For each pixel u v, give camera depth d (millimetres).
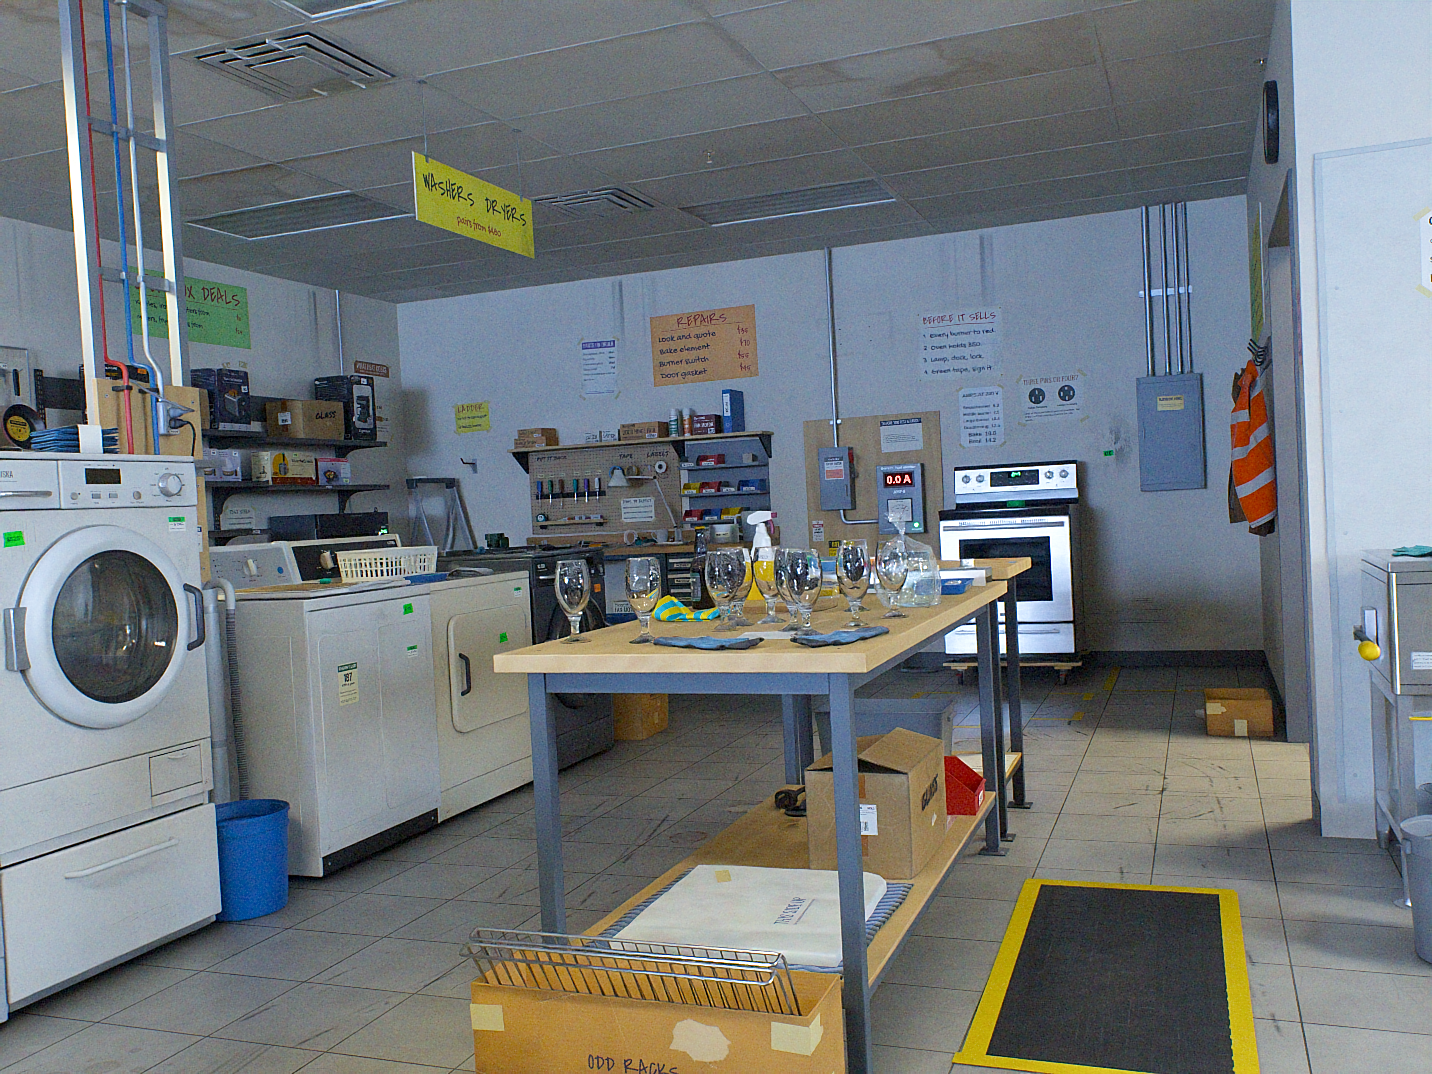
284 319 8529
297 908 3772
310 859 4023
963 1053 2555
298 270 8299
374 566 4784
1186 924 3231
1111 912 3348
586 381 9167
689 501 8902
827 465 8386
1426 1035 2543
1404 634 3255
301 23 4244
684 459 8800
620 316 9045
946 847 3347
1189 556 7726
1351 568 3899
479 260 8256
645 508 9016
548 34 4449
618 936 2695
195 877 3522
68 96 3711
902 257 8284
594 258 8395
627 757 5804
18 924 3005
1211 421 7645
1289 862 3718
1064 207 7618
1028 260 7992
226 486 7352
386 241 7576
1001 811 4111
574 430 9223
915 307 8268
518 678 5152
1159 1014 2695
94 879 3209
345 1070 2636
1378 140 3823
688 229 7672
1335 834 3955
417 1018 2889
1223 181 7166
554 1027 2303
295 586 4373
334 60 4560
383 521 8772
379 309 9524
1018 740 4515
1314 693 4019
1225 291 7584
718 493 8613
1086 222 7854
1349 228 3859
